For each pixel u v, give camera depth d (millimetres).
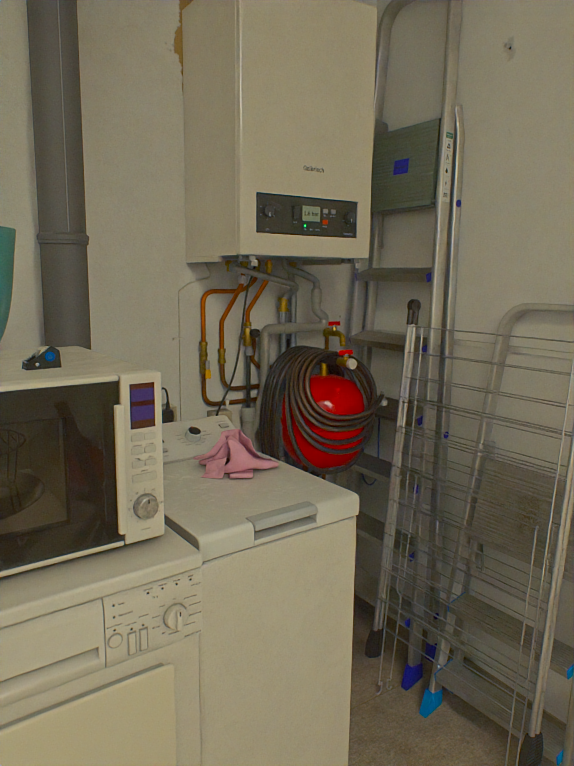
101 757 959
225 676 1178
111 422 983
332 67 1637
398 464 1897
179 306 1851
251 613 1195
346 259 1877
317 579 1290
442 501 1956
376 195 2024
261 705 1246
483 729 1792
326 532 1287
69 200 1425
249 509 1233
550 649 1489
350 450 1866
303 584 1268
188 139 1759
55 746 910
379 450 2275
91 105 1633
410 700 1912
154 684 998
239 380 2013
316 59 1606
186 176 1791
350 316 2236
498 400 1809
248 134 1529
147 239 1771
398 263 2112
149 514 1032
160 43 1710
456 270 1874
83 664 945
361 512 2219
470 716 1845
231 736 1209
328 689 1360
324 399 1834
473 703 1710
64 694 945
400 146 1935
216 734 1185
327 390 1847
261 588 1201
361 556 2418
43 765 903
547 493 1593
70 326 1469
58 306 1455
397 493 1846
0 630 865
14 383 902
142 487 1036
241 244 1563
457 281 1902
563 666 1509
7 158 1540
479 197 1807
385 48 2002
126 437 1005
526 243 1688
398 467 1861
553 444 1669
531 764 1504
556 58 1572
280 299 1992
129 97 1684
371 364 2274
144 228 1762
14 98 1529
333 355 1891
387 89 2088
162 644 1025
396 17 2026
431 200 1834
